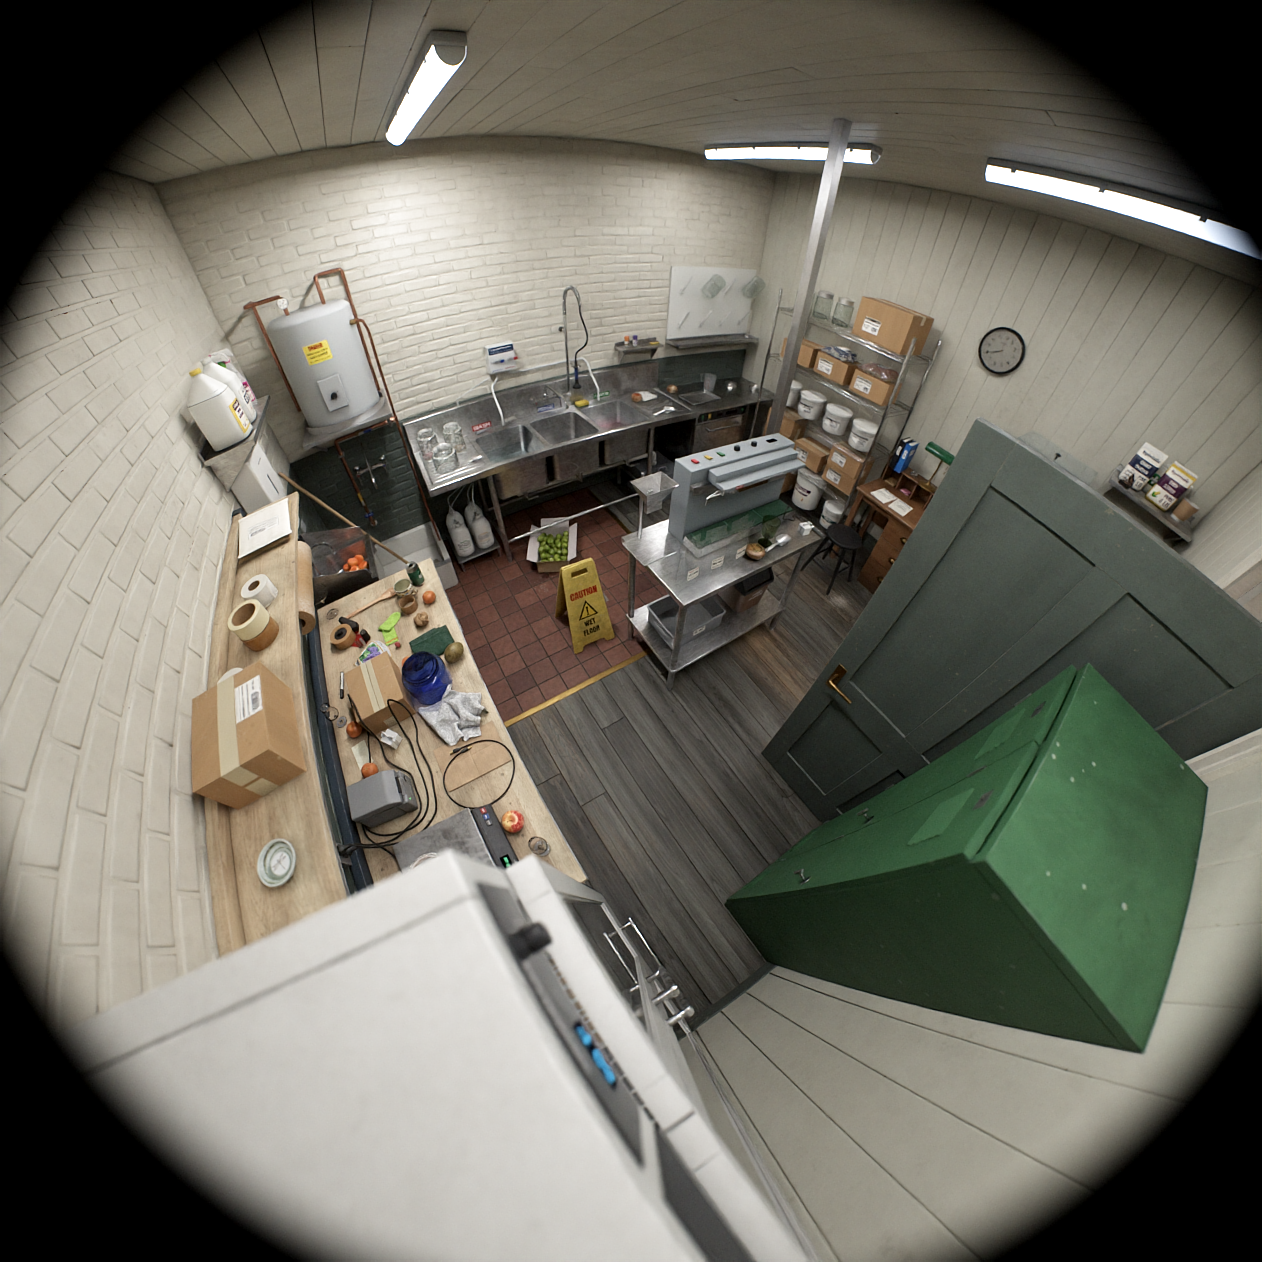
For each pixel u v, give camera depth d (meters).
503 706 2.504
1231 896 0.306
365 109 0.844
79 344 0.530
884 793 1.368
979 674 1.032
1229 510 1.067
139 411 0.747
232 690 0.690
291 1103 0.168
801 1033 0.917
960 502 0.879
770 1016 1.140
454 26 0.483
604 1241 0.142
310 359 1.554
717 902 1.884
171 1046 0.168
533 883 0.439
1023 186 0.878
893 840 0.791
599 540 3.447
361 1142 0.163
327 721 1.391
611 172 1.925
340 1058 0.195
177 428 0.937
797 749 2.056
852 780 1.747
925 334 2.136
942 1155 0.334
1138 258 1.074
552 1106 0.196
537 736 2.401
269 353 1.679
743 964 1.693
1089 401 1.592
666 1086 0.309
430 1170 0.159
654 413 3.040
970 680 1.066
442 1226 0.138
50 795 0.318
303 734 0.780
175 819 0.535
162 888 0.436
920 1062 0.534
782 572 3.323
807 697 1.789
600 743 2.398
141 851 0.432
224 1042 0.181
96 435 0.576
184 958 0.406
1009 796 0.522
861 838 1.038
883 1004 0.797
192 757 0.591
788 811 2.182
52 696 0.370
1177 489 1.266
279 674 0.866
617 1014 0.355
